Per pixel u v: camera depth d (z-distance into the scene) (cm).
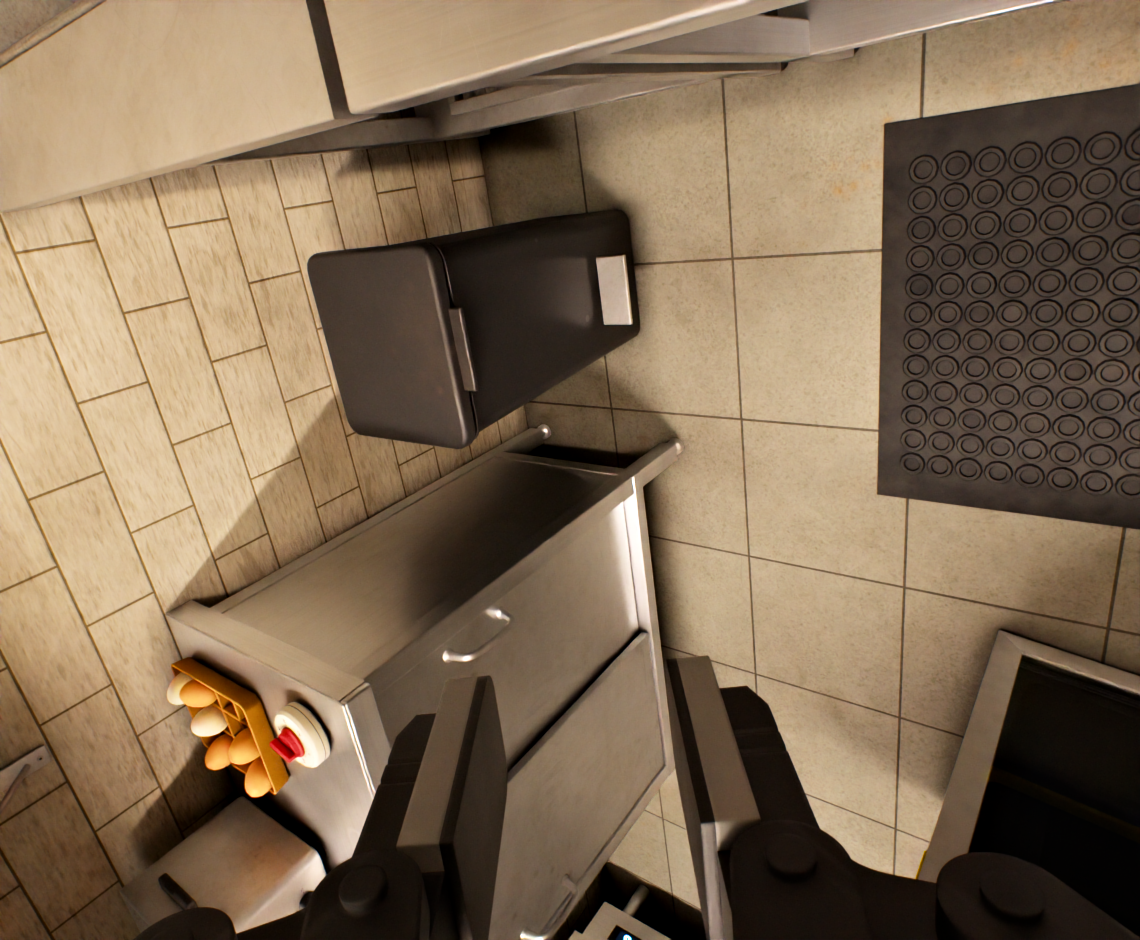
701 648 171.3
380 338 111.3
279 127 53.3
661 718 159.1
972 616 129.2
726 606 161.9
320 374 130.6
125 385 105.5
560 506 130.9
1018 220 102.6
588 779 139.2
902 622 137.8
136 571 109.9
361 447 139.5
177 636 114.0
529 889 128.0
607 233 133.7
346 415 124.8
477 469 153.8
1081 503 111.5
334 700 87.6
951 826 93.2
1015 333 107.8
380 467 143.7
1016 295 105.9
